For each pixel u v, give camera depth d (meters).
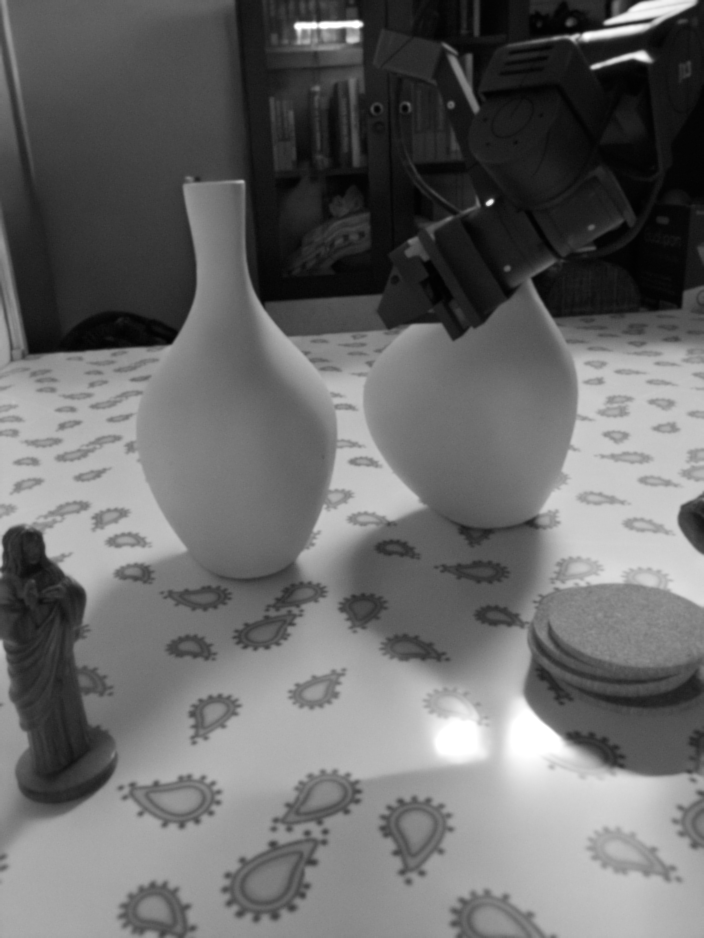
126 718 0.508
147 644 0.586
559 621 0.519
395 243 2.120
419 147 2.181
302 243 2.290
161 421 0.605
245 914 0.372
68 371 1.396
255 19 1.917
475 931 0.358
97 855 0.408
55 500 0.851
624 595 0.545
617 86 0.491
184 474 0.602
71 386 1.298
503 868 0.388
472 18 2.054
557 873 0.384
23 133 2.297
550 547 0.695
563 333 1.480
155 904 0.379
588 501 0.781
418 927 0.361
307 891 0.382
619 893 0.372
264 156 2.019
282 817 0.425
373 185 2.067
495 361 0.652
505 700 0.506
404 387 0.678
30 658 0.423
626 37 0.515
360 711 0.503
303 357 0.647
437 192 2.167
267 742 0.481
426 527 0.745
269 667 0.552
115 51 2.294
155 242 2.475
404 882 0.384
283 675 0.542
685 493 0.787
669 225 2.347
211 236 0.583
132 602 0.643
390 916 0.367
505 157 0.467
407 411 0.677
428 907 0.370
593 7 2.191
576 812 0.418
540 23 2.042
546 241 0.546
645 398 1.082
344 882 0.385
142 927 0.368
